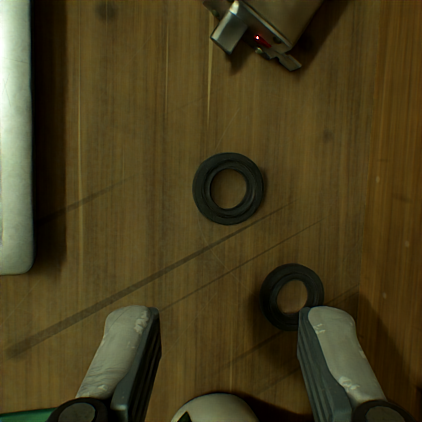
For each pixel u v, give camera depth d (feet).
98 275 0.756
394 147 0.798
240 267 0.825
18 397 0.744
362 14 0.831
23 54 0.622
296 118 0.820
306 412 0.903
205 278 0.809
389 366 0.812
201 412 0.765
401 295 0.782
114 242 0.757
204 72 0.763
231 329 0.835
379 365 0.839
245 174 0.782
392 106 0.803
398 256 0.789
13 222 0.645
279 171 0.823
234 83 0.780
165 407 0.818
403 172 0.777
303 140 0.829
